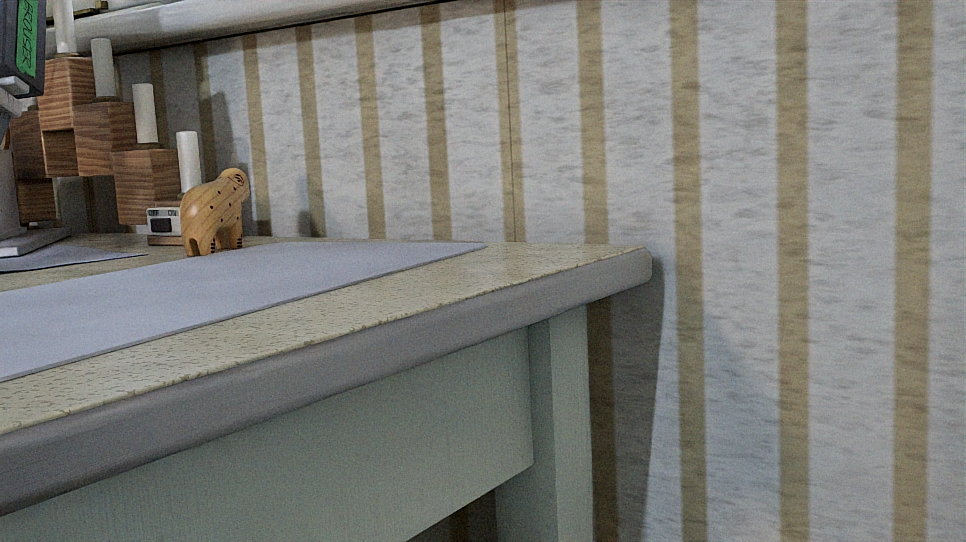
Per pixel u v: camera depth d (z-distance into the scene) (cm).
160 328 36.4
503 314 43.2
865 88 50.6
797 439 55.5
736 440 57.7
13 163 86.1
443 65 66.6
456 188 67.5
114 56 88.7
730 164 55.5
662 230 58.6
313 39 73.6
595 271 50.8
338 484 40.8
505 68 63.6
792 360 55.0
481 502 70.2
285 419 38.0
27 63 60.7
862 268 52.0
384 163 71.1
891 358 51.7
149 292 46.5
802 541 56.2
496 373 51.0
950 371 50.1
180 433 28.4
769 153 54.1
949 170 48.8
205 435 29.2
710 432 58.7
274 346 32.6
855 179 51.5
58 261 64.6
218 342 33.8
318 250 62.1
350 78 71.9
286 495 38.2
